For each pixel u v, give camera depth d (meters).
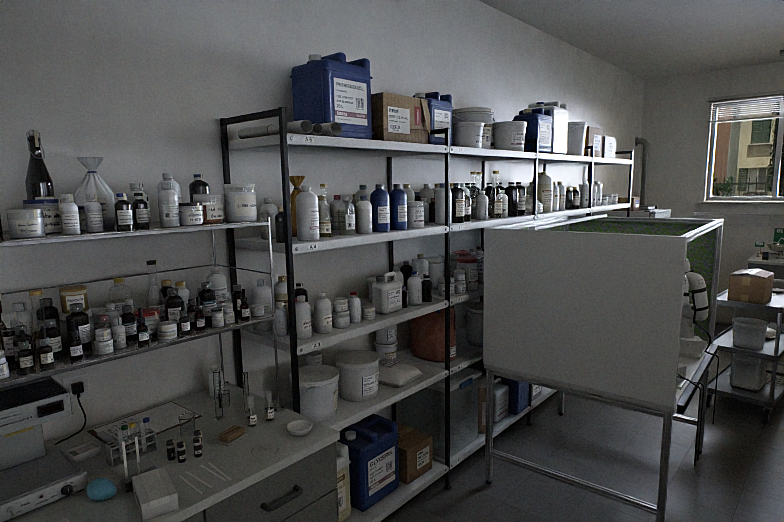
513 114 4.056
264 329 2.254
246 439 1.765
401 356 3.112
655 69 5.861
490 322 2.844
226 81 2.185
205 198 1.749
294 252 1.974
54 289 1.771
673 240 2.214
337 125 2.071
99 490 1.411
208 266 2.199
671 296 2.248
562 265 2.541
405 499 2.669
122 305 1.767
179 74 2.031
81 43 1.767
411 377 2.674
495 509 2.784
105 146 1.852
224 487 1.484
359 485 2.514
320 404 2.236
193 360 2.186
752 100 5.814
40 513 1.380
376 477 2.576
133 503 1.416
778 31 4.432
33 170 1.548
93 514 1.371
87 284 1.848
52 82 1.713
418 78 3.139
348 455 2.452
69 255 1.797
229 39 2.178
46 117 1.709
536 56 4.257
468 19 3.480
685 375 2.568
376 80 2.866
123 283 1.783
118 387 1.962
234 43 2.197
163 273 2.054
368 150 2.820
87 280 1.847
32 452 1.541
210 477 1.537
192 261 2.142
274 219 2.177
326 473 1.792
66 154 1.762
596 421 3.783
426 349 2.990
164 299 1.746
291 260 1.969
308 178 2.565
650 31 4.362
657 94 6.401
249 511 1.559
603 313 2.444
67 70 1.742
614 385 2.456
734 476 3.052
